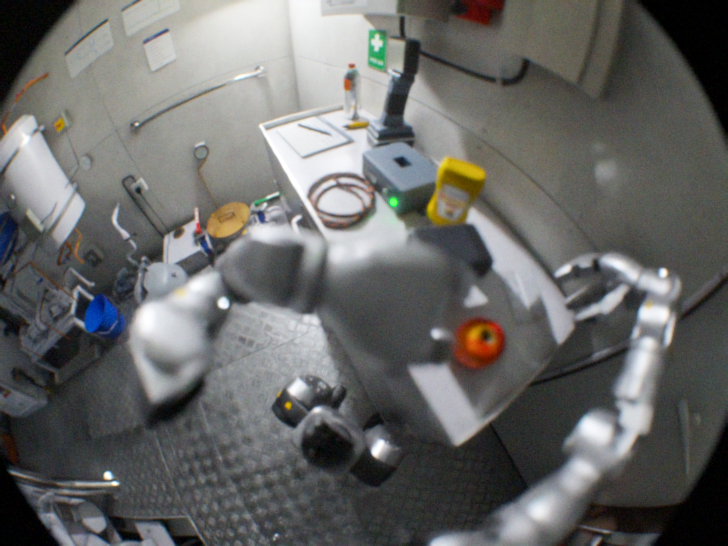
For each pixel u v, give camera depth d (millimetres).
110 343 1174
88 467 615
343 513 814
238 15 630
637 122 113
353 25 494
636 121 114
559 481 101
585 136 211
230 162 1387
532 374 292
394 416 610
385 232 435
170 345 138
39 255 694
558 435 548
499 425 917
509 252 417
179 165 1181
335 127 633
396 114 493
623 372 129
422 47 378
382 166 437
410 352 153
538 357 315
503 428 889
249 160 1455
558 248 354
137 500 639
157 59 585
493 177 433
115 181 940
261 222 1524
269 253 151
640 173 148
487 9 188
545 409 602
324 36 652
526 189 371
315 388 525
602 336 298
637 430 76
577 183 265
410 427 461
